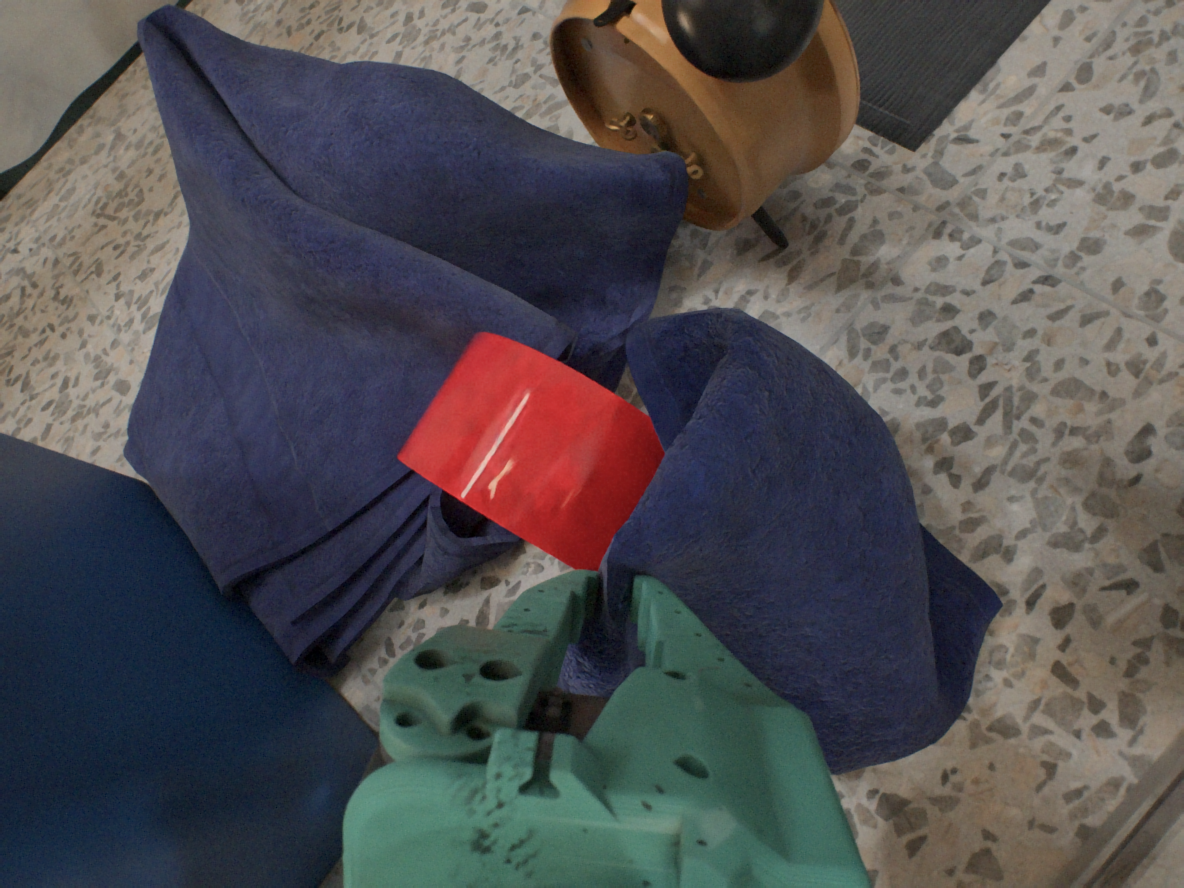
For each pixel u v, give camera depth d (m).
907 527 0.201
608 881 0.085
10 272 0.481
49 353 0.442
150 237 0.448
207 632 0.274
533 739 0.085
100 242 0.462
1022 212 0.285
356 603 0.301
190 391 0.349
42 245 0.480
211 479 0.326
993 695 0.236
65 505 0.288
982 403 0.266
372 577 0.302
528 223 0.277
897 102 0.315
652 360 0.207
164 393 0.354
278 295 0.308
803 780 0.099
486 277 0.303
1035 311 0.271
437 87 0.249
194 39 0.260
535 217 0.271
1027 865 0.220
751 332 0.182
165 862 0.188
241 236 0.284
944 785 0.233
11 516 0.252
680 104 0.258
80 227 0.473
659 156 0.271
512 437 0.208
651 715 0.097
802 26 0.211
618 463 0.210
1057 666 0.234
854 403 0.196
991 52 0.309
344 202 0.261
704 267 0.321
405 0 0.445
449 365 0.298
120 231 0.459
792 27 0.210
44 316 0.455
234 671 0.261
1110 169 0.280
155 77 0.256
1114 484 0.245
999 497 0.255
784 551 0.190
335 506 0.309
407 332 0.294
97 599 0.242
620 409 0.210
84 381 0.423
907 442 0.270
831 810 0.094
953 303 0.282
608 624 0.170
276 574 0.308
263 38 0.478
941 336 0.279
